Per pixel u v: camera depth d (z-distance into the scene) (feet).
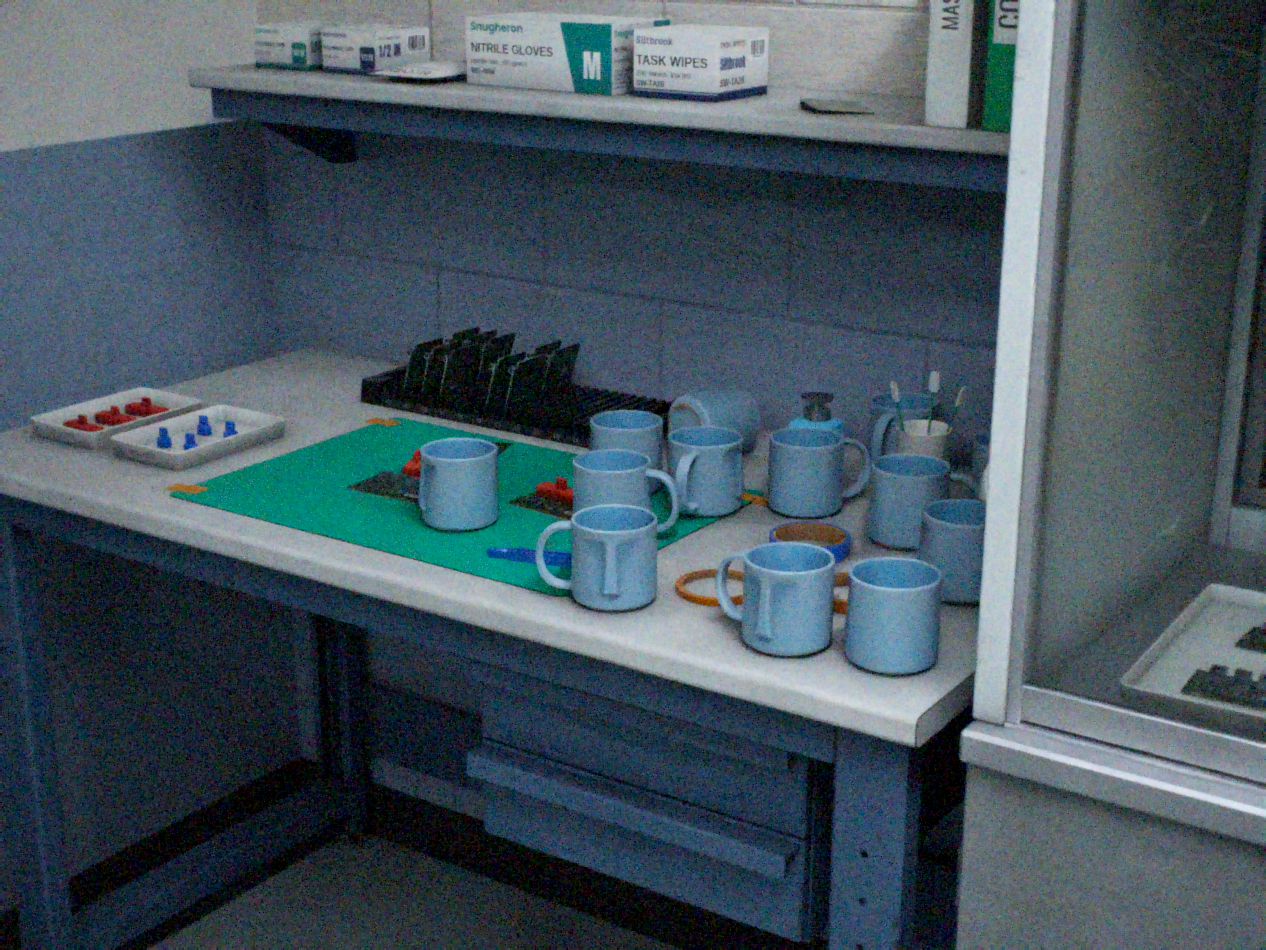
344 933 9.427
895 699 5.456
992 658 5.232
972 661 5.727
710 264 8.167
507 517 7.015
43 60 8.322
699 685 5.760
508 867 9.852
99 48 8.568
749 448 7.790
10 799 8.354
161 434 7.849
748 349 8.167
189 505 7.166
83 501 7.303
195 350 9.397
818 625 5.724
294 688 10.478
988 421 7.588
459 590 6.300
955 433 7.689
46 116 8.389
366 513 7.057
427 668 9.842
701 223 8.140
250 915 9.590
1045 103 4.733
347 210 9.328
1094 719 5.134
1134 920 5.149
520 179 8.650
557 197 8.554
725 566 5.914
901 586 5.787
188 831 9.945
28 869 8.416
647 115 7.046
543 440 8.022
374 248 9.289
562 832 6.696
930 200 7.484
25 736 8.157
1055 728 5.239
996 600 5.177
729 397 7.680
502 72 7.670
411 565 6.533
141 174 8.905
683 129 7.047
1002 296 4.933
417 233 9.100
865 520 7.009
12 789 8.324
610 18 7.628
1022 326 4.922
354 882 9.911
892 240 7.628
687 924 9.224
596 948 9.297
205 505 7.164
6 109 8.205
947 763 7.021
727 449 6.923
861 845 5.701
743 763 6.136
